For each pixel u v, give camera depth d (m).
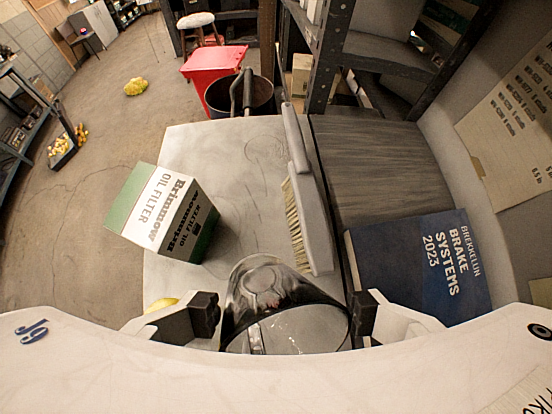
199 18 1.161
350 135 0.378
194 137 0.348
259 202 0.307
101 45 2.194
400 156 0.371
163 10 1.381
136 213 0.166
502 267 0.229
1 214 0.993
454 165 0.333
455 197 0.341
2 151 1.030
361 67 0.292
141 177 0.181
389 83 0.611
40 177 1.212
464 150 0.301
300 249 0.284
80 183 1.235
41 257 0.946
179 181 0.182
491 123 0.228
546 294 0.144
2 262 0.835
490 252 0.257
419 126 0.419
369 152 0.365
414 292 0.240
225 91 1.089
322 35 0.236
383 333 0.069
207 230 0.257
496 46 0.170
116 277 1.012
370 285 0.241
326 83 0.323
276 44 0.861
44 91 1.362
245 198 0.308
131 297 0.981
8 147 0.920
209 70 1.062
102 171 1.296
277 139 0.357
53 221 1.076
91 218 1.137
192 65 1.074
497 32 0.158
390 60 0.276
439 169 0.372
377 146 0.374
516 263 0.202
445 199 0.342
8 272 0.822
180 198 0.176
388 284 0.243
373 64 0.285
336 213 0.310
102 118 1.538
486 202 0.265
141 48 2.196
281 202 0.310
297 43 0.625
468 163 0.297
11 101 1.066
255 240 0.284
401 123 0.415
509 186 0.214
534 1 0.091
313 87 0.330
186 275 0.255
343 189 0.328
